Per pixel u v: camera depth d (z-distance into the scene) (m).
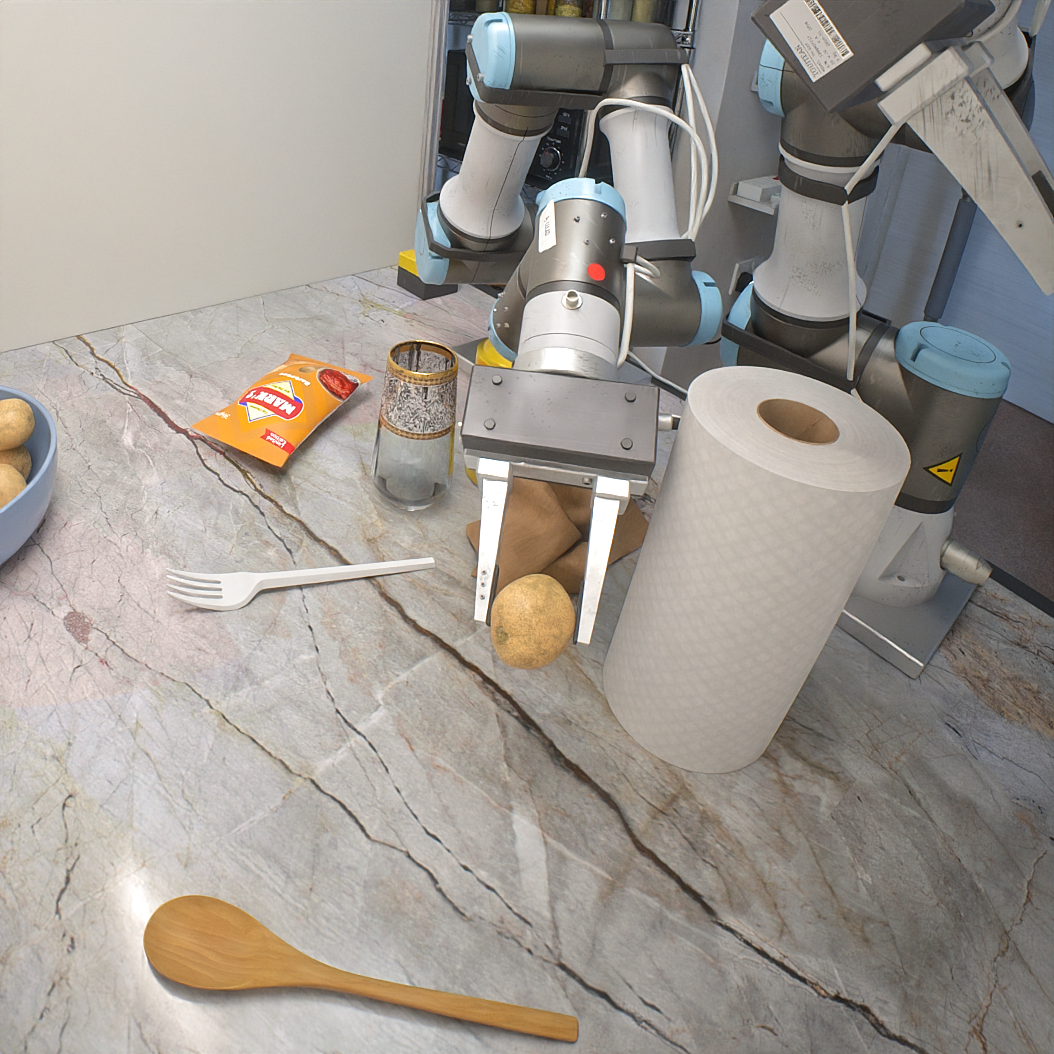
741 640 0.368
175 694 0.473
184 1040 0.289
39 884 0.354
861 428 0.365
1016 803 0.349
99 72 0.833
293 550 0.601
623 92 0.576
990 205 0.210
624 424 0.394
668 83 0.577
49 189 0.854
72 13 0.792
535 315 0.453
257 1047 0.288
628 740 0.439
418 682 0.485
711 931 0.326
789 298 0.534
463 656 0.505
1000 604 0.513
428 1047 0.287
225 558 0.591
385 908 0.351
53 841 0.377
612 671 0.464
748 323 0.584
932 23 0.198
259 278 1.060
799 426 0.392
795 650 0.364
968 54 0.245
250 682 0.483
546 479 0.427
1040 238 0.199
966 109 0.206
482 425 0.417
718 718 0.393
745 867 0.356
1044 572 1.397
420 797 0.409
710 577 0.372
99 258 0.920
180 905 0.343
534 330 0.447
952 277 1.949
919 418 0.475
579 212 0.473
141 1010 0.301
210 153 0.946
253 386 0.761
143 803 0.402
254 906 0.351
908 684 0.457
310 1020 0.300
